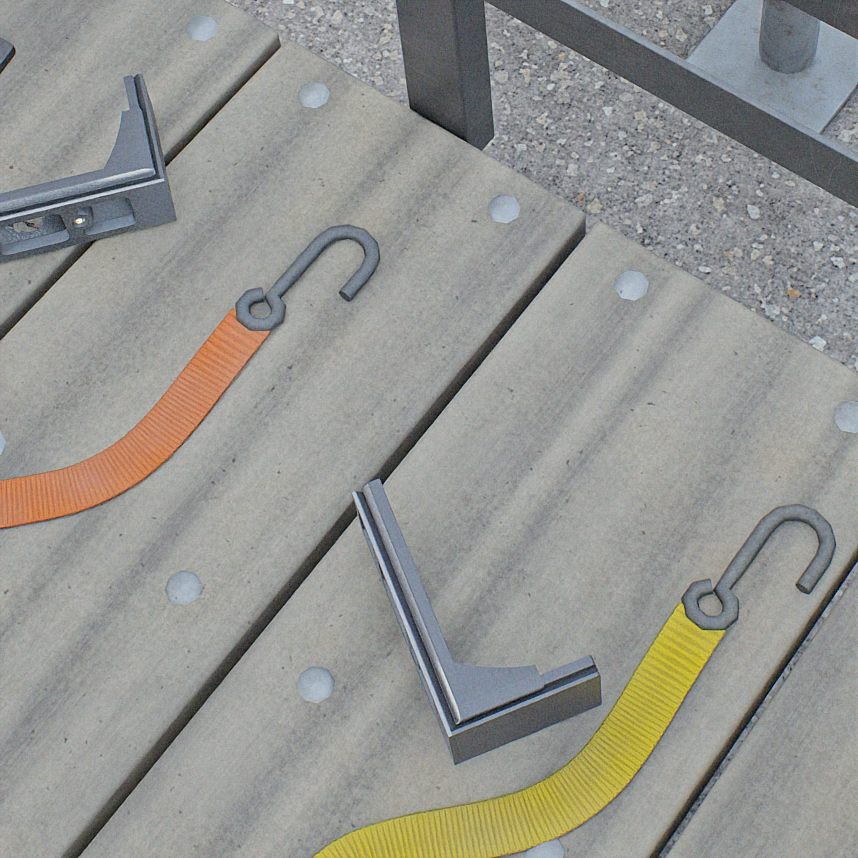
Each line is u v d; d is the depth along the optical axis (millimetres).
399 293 1092
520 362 1066
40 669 988
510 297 1087
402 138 1146
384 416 1053
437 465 1036
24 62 1188
